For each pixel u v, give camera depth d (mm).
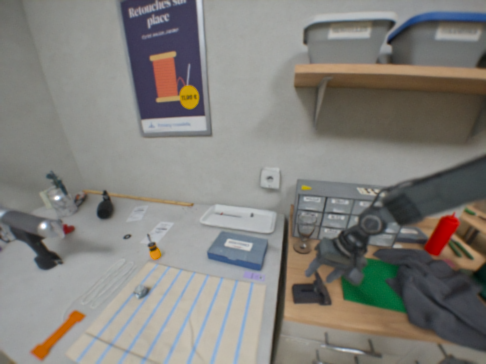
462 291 392
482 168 177
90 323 369
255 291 475
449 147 588
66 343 323
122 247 630
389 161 667
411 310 384
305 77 471
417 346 397
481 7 406
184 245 655
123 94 809
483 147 556
